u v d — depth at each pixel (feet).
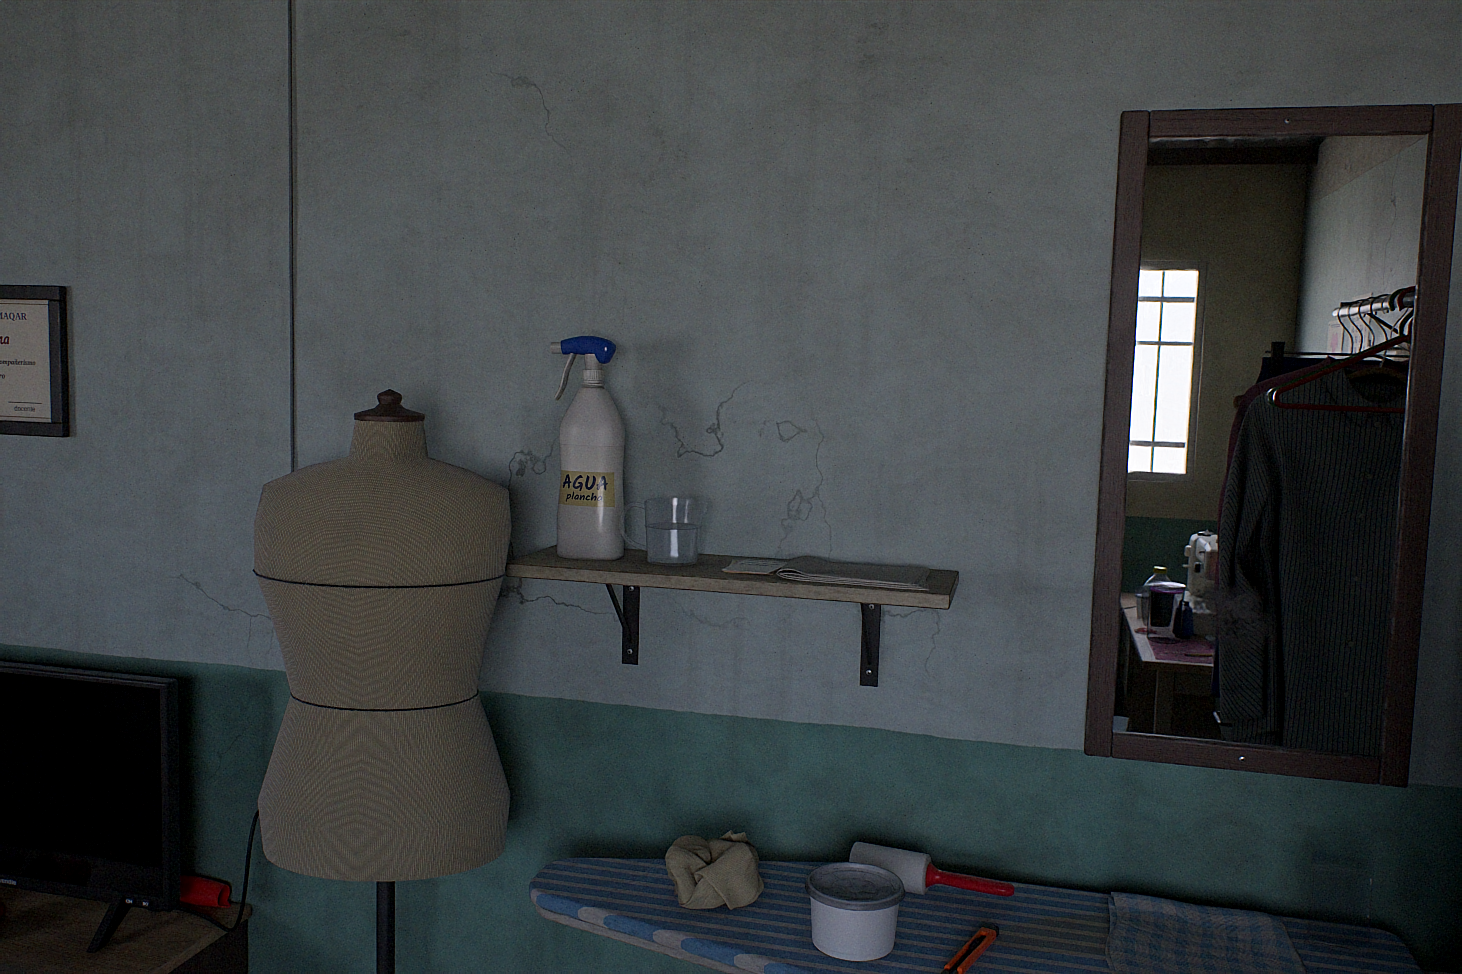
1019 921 5.054
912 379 5.586
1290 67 5.095
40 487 6.797
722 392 5.806
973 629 5.612
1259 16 5.107
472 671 5.343
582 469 5.552
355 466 5.222
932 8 5.421
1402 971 4.725
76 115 6.534
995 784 5.654
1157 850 5.497
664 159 5.781
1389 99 5.016
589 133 5.861
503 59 5.934
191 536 6.591
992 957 4.738
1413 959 4.832
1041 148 5.356
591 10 5.798
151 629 6.707
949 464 5.584
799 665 5.832
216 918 6.499
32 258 6.683
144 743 6.167
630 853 6.121
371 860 5.161
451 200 6.058
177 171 6.416
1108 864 5.557
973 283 5.479
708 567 5.486
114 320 6.586
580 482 5.560
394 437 5.267
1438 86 4.968
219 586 6.578
